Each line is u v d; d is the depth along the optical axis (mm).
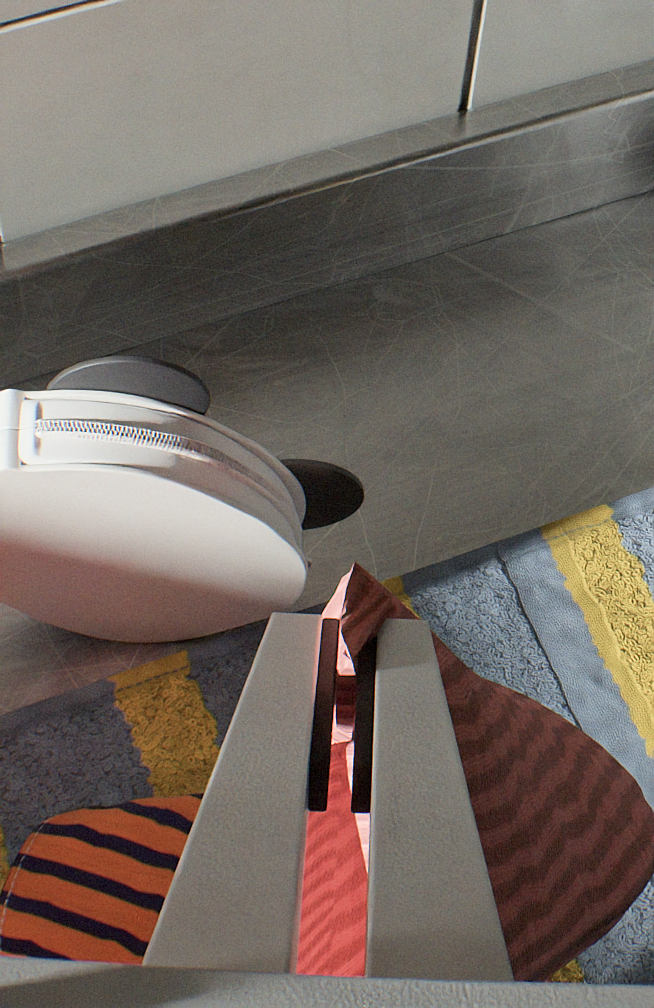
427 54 596
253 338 641
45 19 509
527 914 258
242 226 601
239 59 558
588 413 646
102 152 566
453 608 599
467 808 192
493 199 652
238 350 638
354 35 573
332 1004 132
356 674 232
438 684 217
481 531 618
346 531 611
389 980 136
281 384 634
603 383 652
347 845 248
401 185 621
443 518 619
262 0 541
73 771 555
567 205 676
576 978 547
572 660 597
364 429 630
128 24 525
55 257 575
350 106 601
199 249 601
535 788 272
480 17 594
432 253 664
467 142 619
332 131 608
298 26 558
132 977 132
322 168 605
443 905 175
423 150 615
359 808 204
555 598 606
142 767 559
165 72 549
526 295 665
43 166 558
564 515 626
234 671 578
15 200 565
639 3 622
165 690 572
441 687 217
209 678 576
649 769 583
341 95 594
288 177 602
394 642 226
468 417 638
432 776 197
